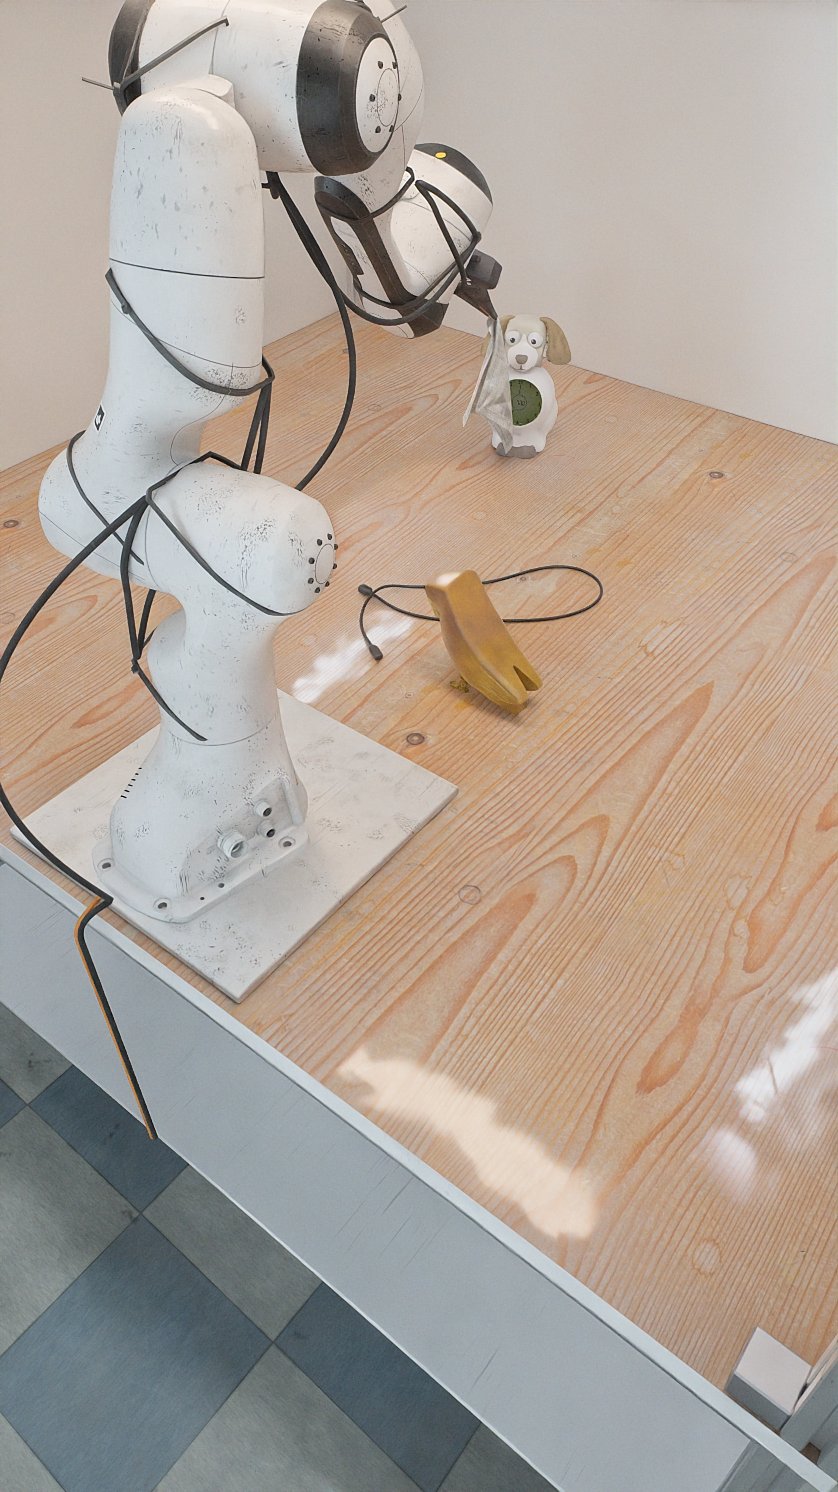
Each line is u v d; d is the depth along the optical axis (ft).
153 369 2.507
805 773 3.770
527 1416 4.340
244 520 2.621
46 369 5.290
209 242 2.396
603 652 4.270
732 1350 2.446
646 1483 4.182
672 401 5.839
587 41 5.152
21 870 3.584
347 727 3.900
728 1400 2.389
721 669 4.187
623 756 3.837
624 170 5.374
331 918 3.322
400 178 3.202
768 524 4.940
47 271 5.080
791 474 5.263
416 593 4.570
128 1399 5.066
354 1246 4.813
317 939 3.265
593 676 4.162
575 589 4.583
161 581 2.774
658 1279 2.553
